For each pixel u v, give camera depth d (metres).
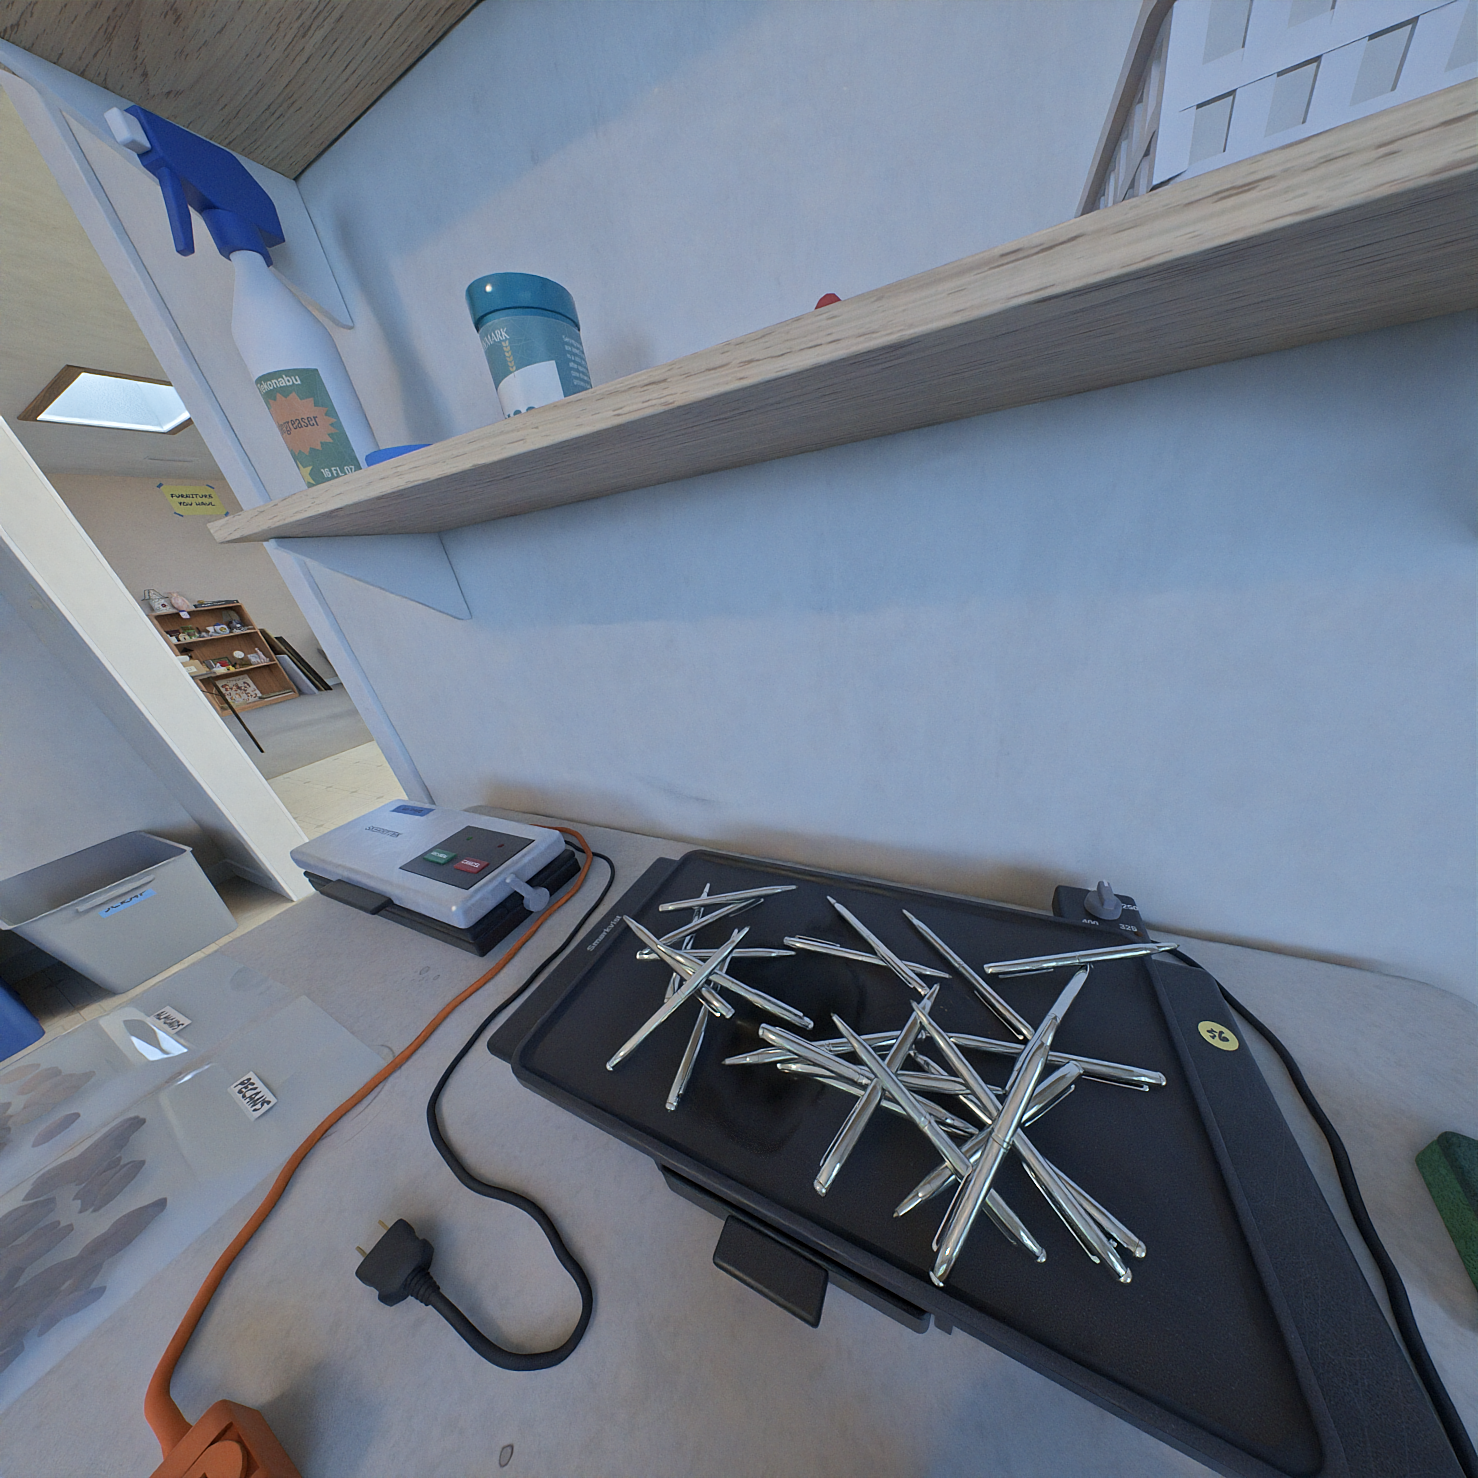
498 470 0.290
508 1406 0.222
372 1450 0.215
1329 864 0.359
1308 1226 0.211
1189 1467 0.187
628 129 0.323
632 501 0.454
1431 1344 0.206
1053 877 0.459
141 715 1.478
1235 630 0.317
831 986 0.347
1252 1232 0.203
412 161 0.390
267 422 0.615
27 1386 0.247
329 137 0.403
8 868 1.576
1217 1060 0.276
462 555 0.583
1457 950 0.351
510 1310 0.250
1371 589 0.282
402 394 0.506
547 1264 0.265
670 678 0.539
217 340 0.582
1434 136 0.112
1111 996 0.314
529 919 0.532
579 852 0.644
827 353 0.180
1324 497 0.273
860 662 0.436
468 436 0.266
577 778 0.705
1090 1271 0.203
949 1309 0.194
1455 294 0.200
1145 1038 0.287
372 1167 0.321
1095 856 0.432
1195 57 0.134
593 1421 0.215
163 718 1.496
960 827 0.475
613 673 0.572
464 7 0.325
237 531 0.412
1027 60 0.244
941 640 0.398
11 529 1.235
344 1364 0.240
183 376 0.620
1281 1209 0.217
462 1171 0.308
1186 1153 0.235
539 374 0.315
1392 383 0.245
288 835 1.800
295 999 0.466
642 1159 0.306
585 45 0.312
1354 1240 0.237
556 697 0.637
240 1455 0.198
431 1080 0.372
